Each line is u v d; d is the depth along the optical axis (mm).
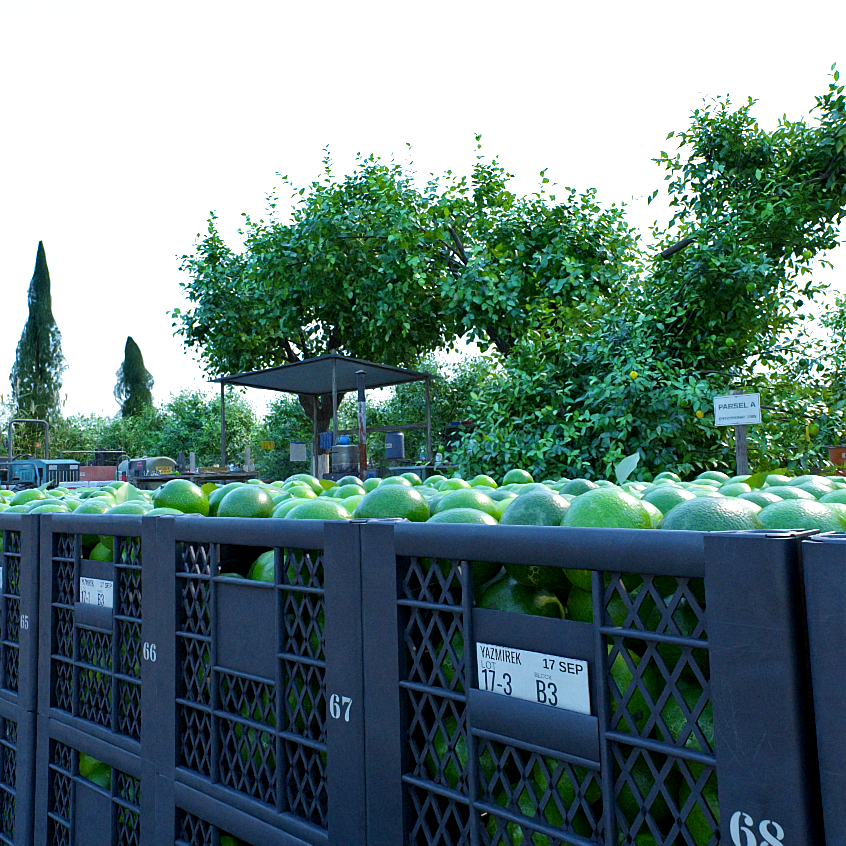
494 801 567
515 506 596
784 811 418
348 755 671
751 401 5129
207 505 1075
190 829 877
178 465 16152
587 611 581
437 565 613
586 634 513
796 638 419
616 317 7627
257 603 778
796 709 416
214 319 15078
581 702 510
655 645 479
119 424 28995
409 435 17222
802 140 7149
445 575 625
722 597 443
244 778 786
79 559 1085
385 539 644
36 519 1176
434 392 18335
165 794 875
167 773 875
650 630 528
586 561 507
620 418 6208
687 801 463
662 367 6805
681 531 463
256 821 758
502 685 557
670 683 472
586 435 7063
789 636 419
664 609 475
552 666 526
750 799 431
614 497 534
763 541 428
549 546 528
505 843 557
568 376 7937
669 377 7042
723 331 7252
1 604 1256
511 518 591
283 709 745
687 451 6850
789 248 6741
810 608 399
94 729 1023
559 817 564
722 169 6914
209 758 834
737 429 5190
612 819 493
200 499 1063
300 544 725
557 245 10404
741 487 799
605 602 504
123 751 969
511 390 7638
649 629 530
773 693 423
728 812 439
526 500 594
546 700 530
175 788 862
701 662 500
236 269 13473
